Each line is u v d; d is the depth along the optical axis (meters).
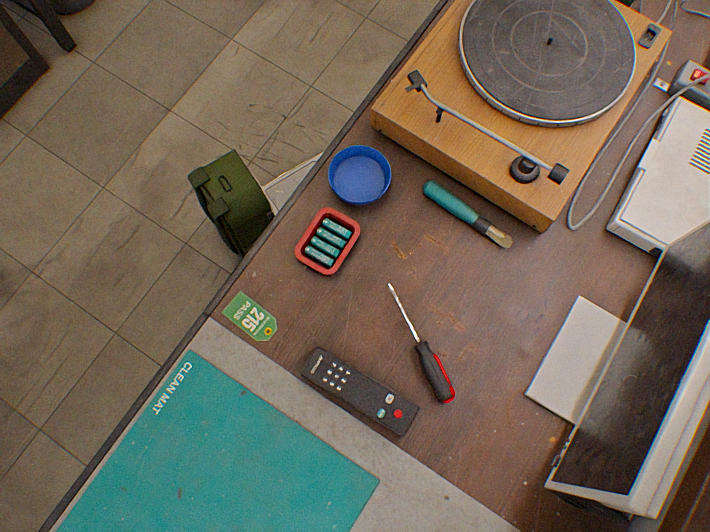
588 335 0.900
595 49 0.949
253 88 1.942
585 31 0.958
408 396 0.884
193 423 0.866
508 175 0.908
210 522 0.829
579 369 0.885
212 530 0.826
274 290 0.927
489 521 0.835
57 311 1.726
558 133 0.929
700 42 1.066
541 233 0.958
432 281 0.934
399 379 0.890
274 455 0.855
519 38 0.953
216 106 1.922
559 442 0.867
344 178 0.981
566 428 0.872
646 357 0.698
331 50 1.986
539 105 0.918
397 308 0.921
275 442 0.860
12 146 1.875
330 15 2.025
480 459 0.859
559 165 0.852
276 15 2.023
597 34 0.957
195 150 1.876
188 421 0.867
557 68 0.938
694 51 1.060
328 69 1.965
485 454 0.861
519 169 0.894
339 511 0.835
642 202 0.924
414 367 0.896
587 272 0.941
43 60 1.912
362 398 0.862
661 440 0.556
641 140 1.008
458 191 0.978
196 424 0.866
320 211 0.944
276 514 0.833
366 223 0.960
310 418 0.873
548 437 0.869
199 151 1.876
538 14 0.966
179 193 1.834
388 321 0.915
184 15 2.020
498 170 0.910
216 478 0.845
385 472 0.853
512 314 0.920
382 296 0.926
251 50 1.983
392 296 0.926
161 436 0.861
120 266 1.767
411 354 0.901
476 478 0.852
